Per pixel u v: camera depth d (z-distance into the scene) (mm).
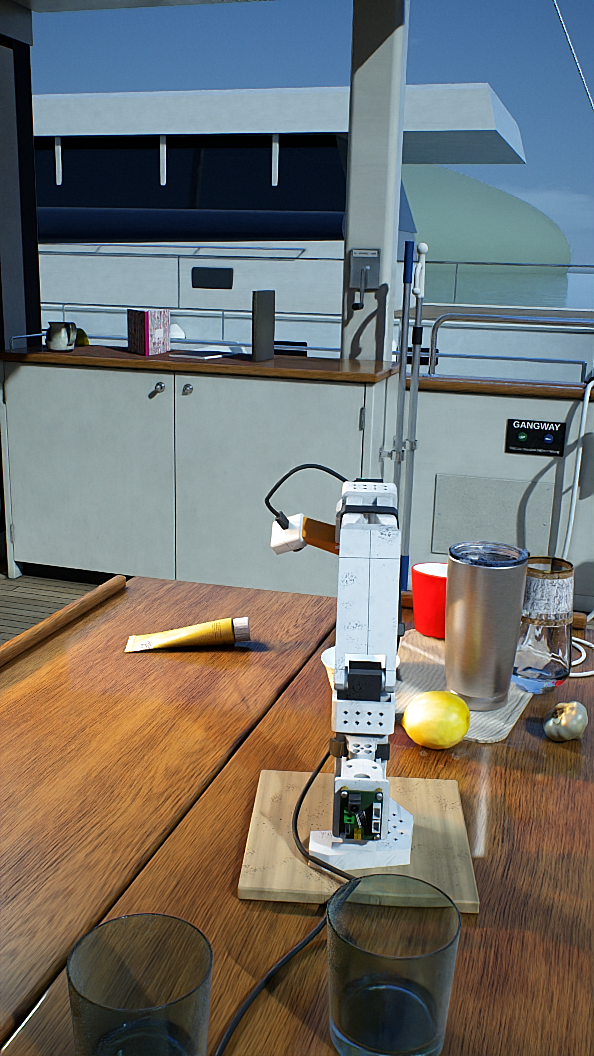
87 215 7643
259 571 3465
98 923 754
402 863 803
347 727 845
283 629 1346
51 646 1281
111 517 3592
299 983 686
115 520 3590
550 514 3543
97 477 3569
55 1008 657
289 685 1167
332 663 1098
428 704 1000
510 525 3597
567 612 1120
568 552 3562
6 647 1224
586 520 3515
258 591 1502
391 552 848
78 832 861
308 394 3253
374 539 850
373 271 3544
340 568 849
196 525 3496
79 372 3487
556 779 968
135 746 1016
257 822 859
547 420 3471
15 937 726
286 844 828
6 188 3780
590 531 3520
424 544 3718
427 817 873
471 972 701
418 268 3342
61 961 705
